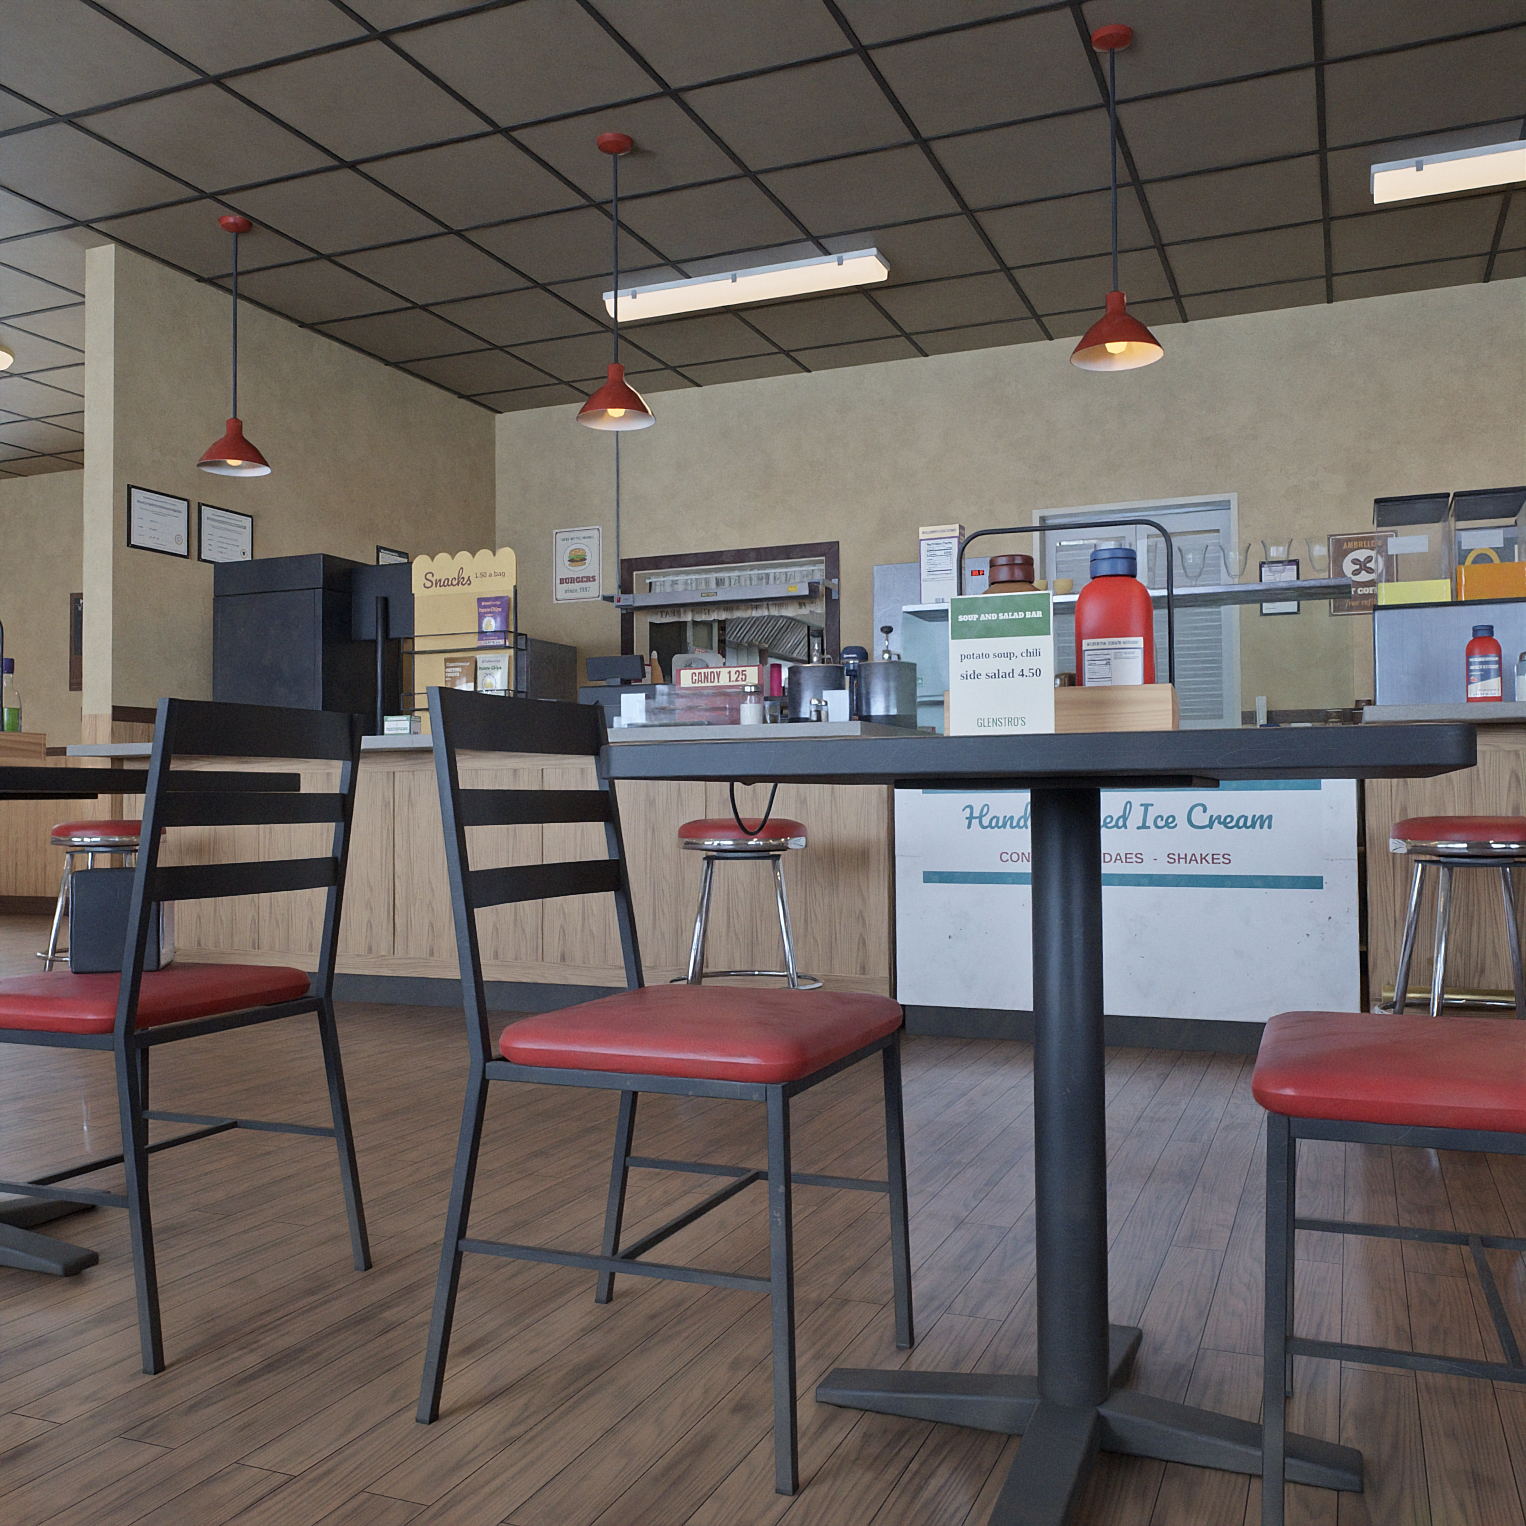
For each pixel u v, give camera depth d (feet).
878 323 20.904
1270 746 3.615
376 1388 5.477
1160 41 13.177
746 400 23.672
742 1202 7.980
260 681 17.578
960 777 4.615
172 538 18.459
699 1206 5.566
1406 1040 4.440
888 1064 5.853
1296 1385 5.439
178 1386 5.510
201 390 19.021
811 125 14.762
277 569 17.520
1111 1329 5.775
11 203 16.519
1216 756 3.666
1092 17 12.763
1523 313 19.221
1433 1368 3.999
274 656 17.503
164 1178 8.590
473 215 16.956
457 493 24.453
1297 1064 4.238
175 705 5.790
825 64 13.542
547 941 15.227
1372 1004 12.047
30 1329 6.124
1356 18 12.813
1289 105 14.414
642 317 19.762
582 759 15.091
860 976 13.824
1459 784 11.853
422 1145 9.371
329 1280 6.725
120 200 16.460
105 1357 5.806
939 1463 4.822
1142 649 4.799
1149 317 20.734
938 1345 5.866
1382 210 16.989
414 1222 7.647
